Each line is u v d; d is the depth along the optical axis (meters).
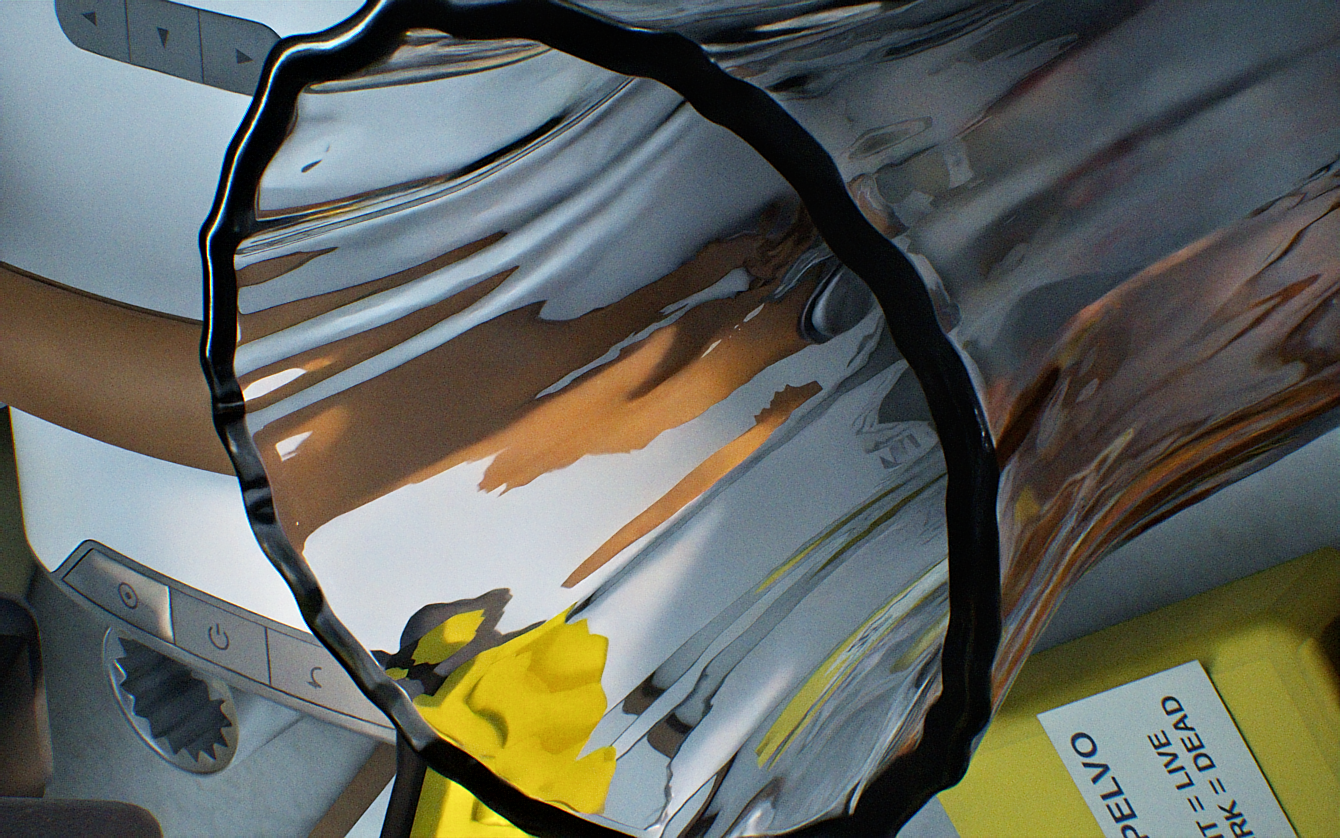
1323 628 0.389
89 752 0.616
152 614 0.411
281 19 0.349
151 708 0.530
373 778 0.556
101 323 0.352
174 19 0.359
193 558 0.400
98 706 0.607
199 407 0.350
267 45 0.352
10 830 0.186
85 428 0.362
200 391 0.349
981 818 0.430
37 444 0.418
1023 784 0.422
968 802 0.430
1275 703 0.389
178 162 0.369
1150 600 0.433
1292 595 0.394
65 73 0.377
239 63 0.356
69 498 0.415
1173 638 0.404
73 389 0.360
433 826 0.249
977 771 0.426
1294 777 0.392
